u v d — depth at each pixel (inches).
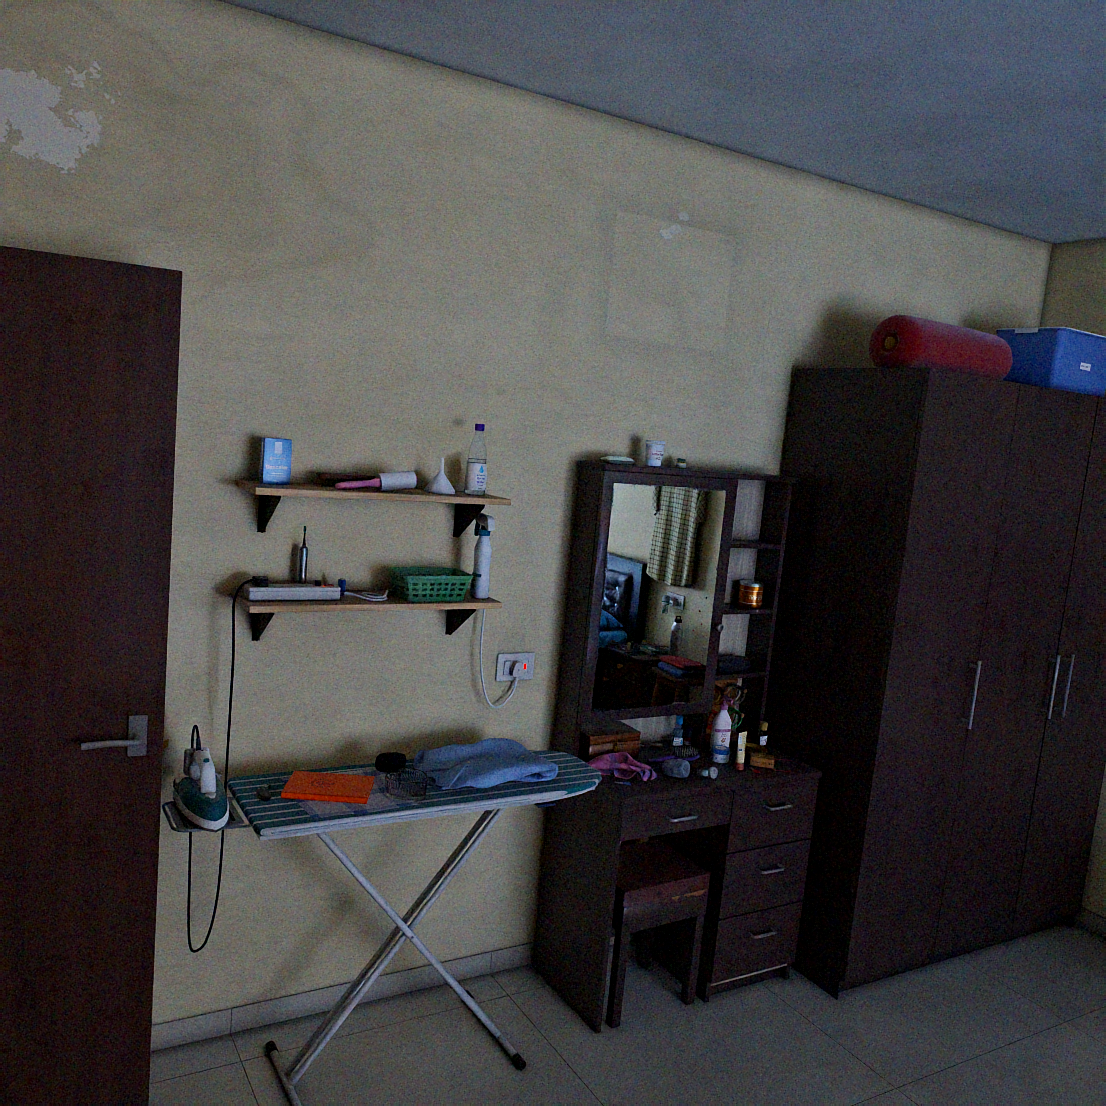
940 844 134.14
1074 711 145.46
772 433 138.15
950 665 129.01
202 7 93.40
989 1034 124.76
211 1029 109.92
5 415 83.30
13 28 86.17
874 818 126.15
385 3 91.06
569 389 120.39
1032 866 146.37
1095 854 155.28
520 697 123.94
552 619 124.50
